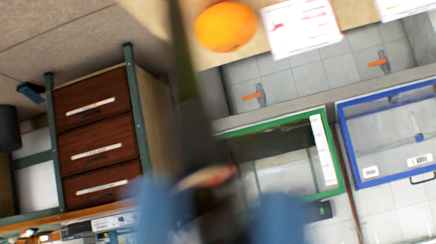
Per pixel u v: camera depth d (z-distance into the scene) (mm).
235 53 623
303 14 488
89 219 2305
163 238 81
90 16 1993
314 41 480
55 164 2354
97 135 2301
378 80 1966
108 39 2263
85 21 2027
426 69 1909
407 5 427
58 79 2616
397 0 432
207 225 94
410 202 2370
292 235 86
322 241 2474
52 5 1821
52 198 3043
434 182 2349
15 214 3036
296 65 2691
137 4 439
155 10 459
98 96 2340
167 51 142
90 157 2292
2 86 2512
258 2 487
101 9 1955
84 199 2262
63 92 2413
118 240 2682
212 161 105
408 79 1927
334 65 2624
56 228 2694
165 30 151
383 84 1956
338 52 2630
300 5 491
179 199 89
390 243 2364
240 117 2122
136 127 2248
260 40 595
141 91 2361
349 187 2438
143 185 90
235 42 467
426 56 2219
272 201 93
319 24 482
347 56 2610
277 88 2701
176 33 145
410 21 2337
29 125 3194
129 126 2256
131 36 2289
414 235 2333
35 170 3125
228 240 91
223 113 2590
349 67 2596
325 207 2331
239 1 477
